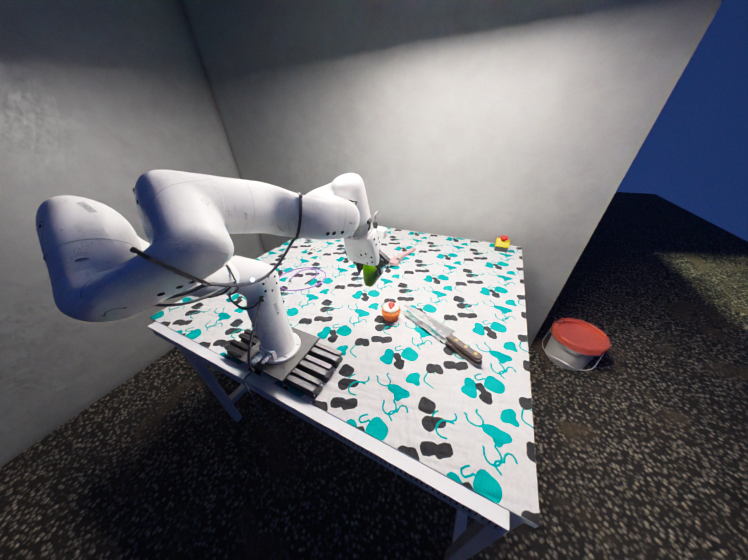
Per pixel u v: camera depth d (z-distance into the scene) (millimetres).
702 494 1153
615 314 2189
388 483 1219
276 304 621
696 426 1398
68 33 1227
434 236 1545
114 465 1329
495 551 1018
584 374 1696
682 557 994
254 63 1596
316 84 1498
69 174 1327
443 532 1069
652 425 1408
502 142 1255
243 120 1871
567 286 2569
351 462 1300
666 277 2646
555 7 960
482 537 628
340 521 1110
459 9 1073
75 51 1257
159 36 1528
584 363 1664
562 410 1494
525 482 492
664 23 878
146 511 1164
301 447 1368
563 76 1046
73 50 1251
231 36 1568
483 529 595
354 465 1288
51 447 1419
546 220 1357
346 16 1257
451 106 1267
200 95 1796
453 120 1295
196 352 811
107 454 1376
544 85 1084
